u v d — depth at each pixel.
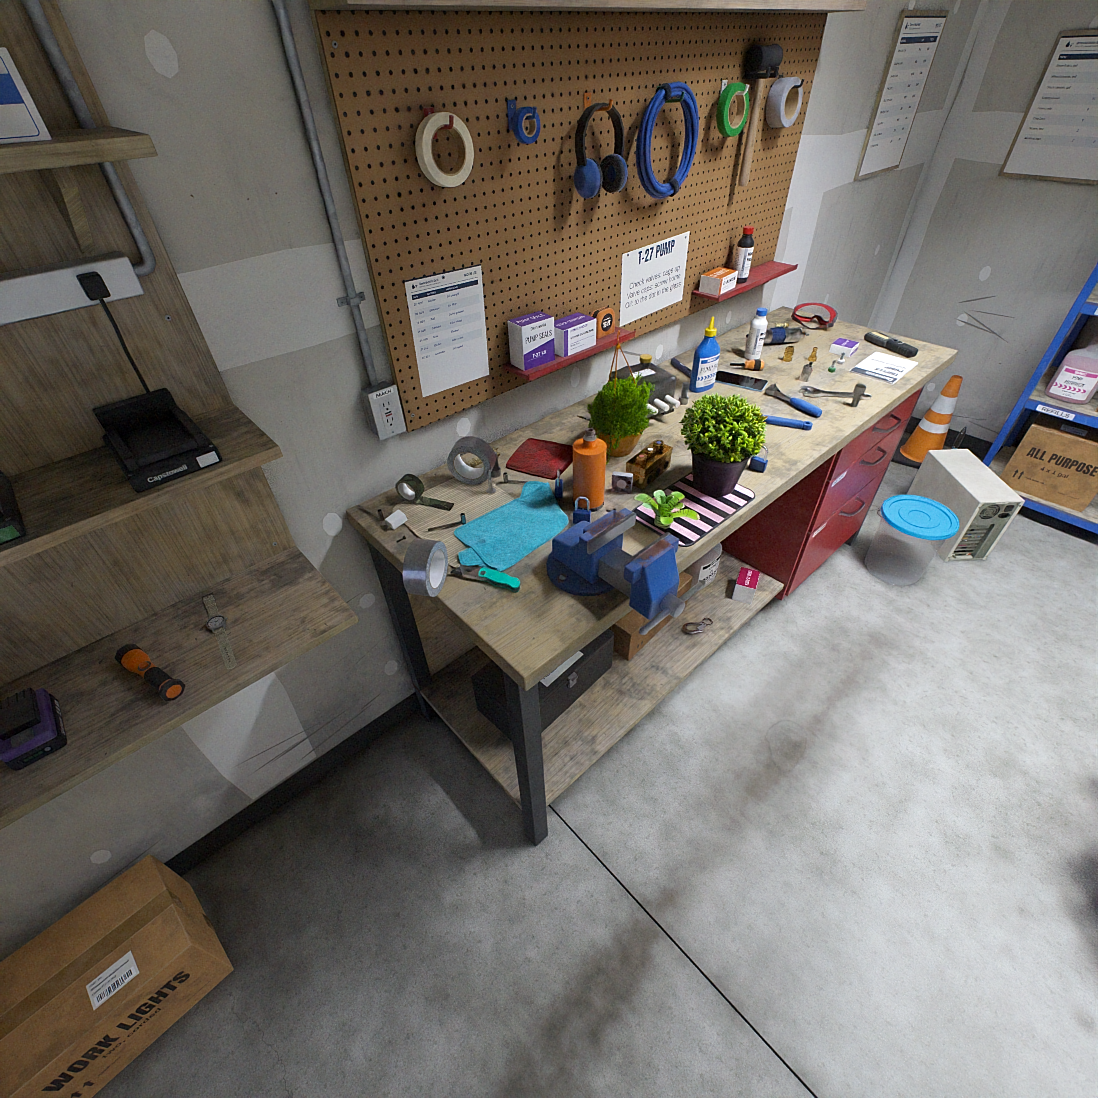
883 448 2.061
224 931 1.491
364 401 1.257
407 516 1.335
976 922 1.455
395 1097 1.243
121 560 1.065
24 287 0.772
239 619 1.134
